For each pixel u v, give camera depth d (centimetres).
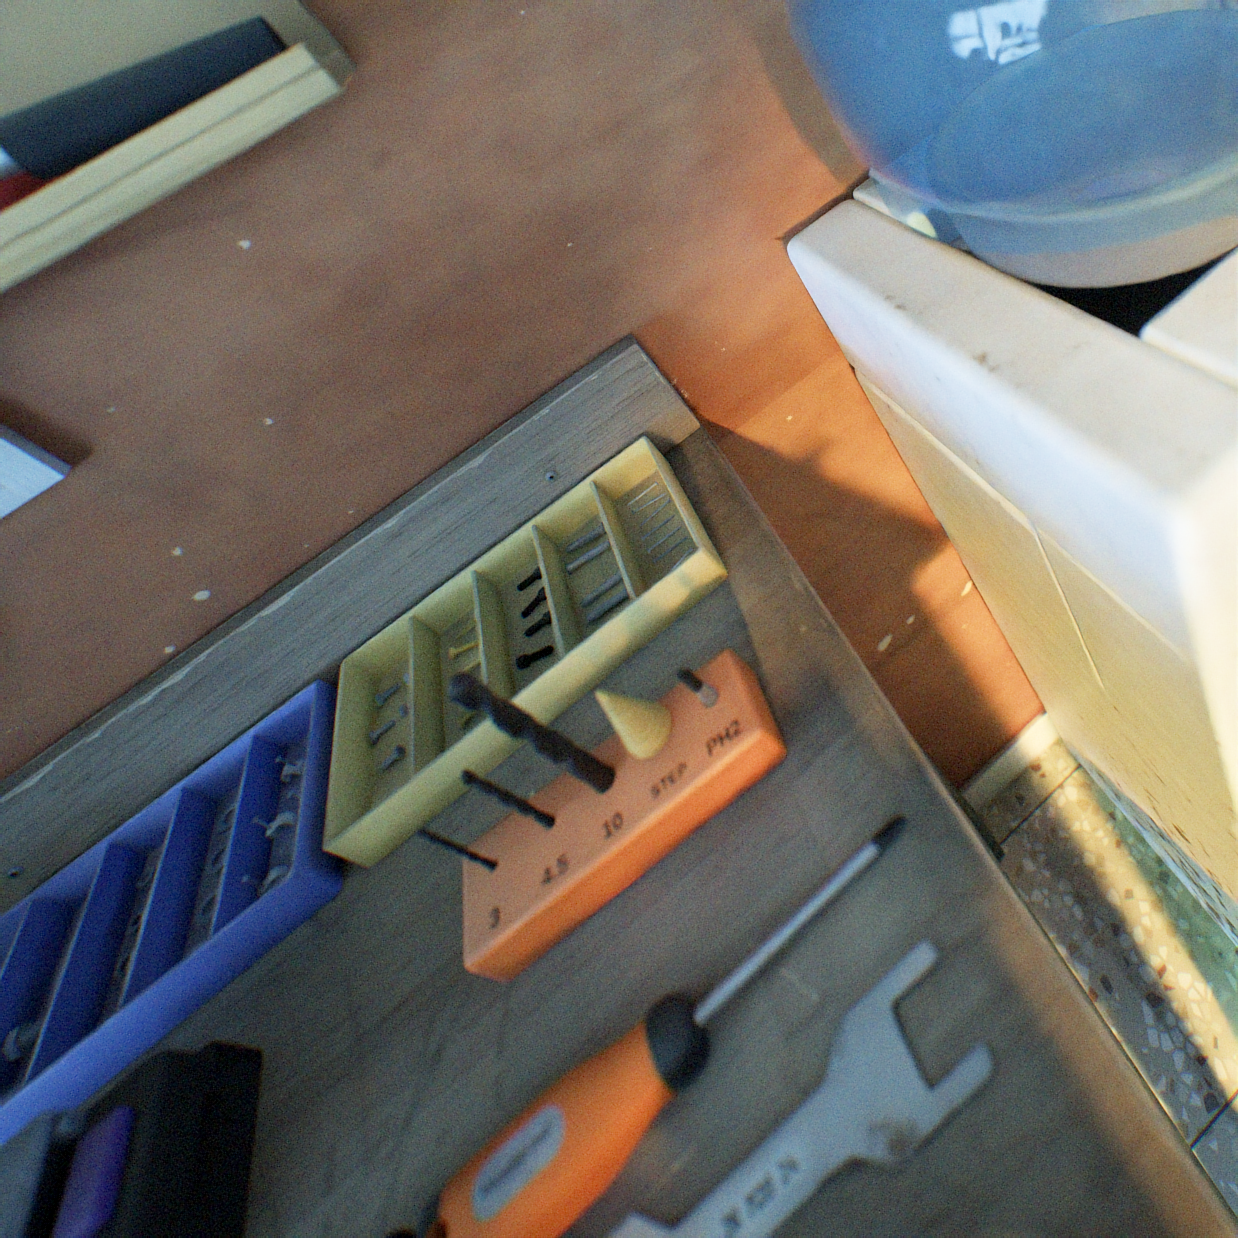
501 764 39.3
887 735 32.1
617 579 44.7
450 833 37.5
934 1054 24.0
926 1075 23.8
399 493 47.3
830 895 27.9
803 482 63.5
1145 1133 21.0
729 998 26.6
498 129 42.3
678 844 32.1
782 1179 23.1
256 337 40.4
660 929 30.2
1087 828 94.2
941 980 25.3
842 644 36.3
